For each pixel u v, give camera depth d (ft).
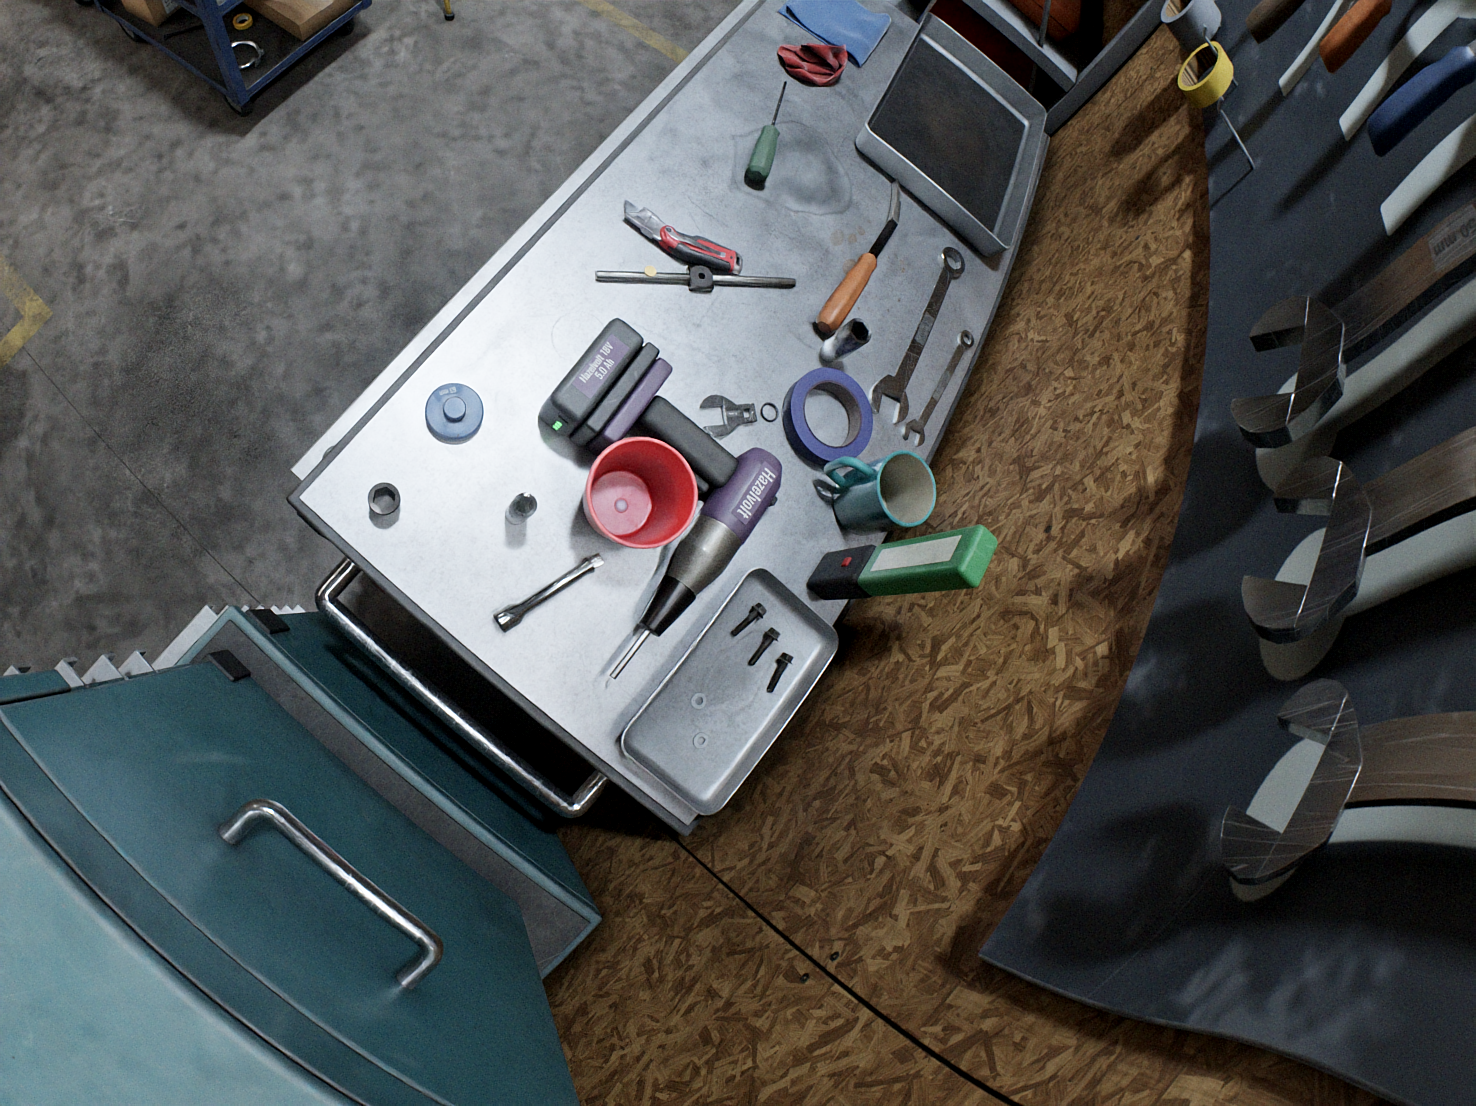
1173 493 1.029
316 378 5.955
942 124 2.866
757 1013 1.112
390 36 7.125
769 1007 1.100
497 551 2.311
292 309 6.150
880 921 1.061
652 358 2.244
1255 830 0.228
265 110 6.835
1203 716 0.574
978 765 1.169
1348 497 0.300
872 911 1.109
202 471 5.724
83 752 1.031
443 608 2.257
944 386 2.441
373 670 3.517
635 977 1.616
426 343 2.664
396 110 6.799
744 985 1.237
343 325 6.097
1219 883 0.279
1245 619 0.579
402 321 6.101
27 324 6.160
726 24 3.187
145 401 5.913
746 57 2.965
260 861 1.154
